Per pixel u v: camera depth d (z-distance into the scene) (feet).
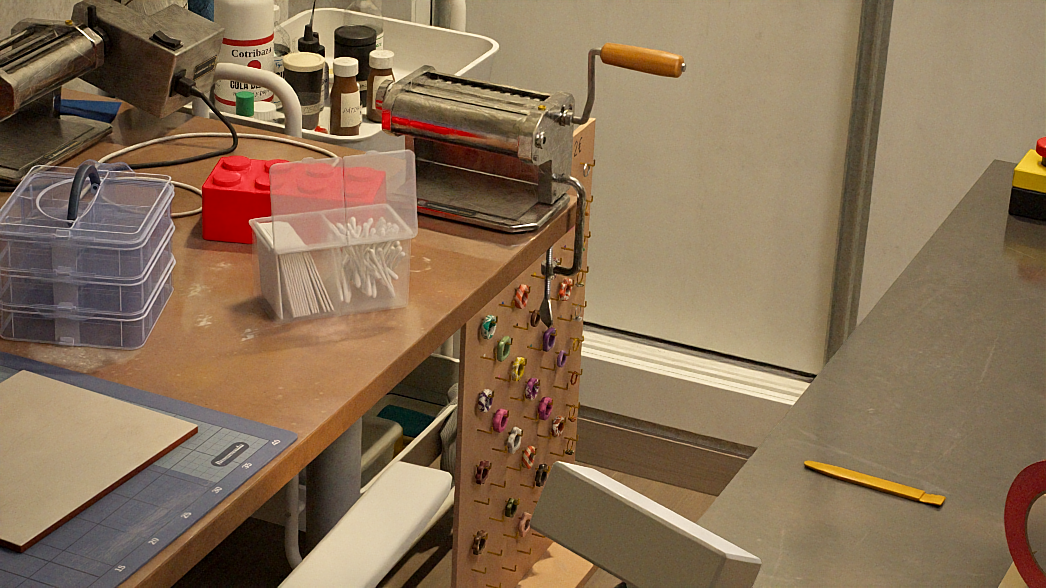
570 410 11.046
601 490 2.982
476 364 9.931
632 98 11.525
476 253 8.472
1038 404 7.318
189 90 9.212
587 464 12.129
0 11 9.629
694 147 11.489
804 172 11.305
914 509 6.703
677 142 11.516
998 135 10.713
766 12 11.079
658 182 11.639
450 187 8.881
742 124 11.342
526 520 10.789
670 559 2.899
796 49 11.088
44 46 8.985
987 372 7.500
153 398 7.358
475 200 8.781
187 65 9.261
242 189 8.379
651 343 12.034
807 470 6.877
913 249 11.088
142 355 7.639
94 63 9.154
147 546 6.579
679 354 11.942
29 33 9.199
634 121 11.567
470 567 10.370
